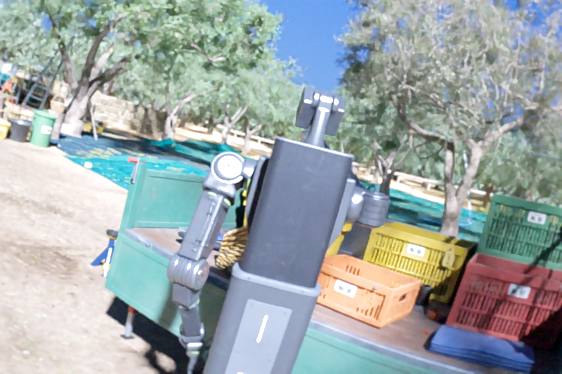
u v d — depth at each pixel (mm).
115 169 7671
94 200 5140
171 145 15808
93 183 6076
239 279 1125
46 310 2151
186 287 1226
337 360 1432
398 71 8999
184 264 1213
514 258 1916
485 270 1647
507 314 1547
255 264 1139
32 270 2604
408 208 15242
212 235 1277
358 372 1377
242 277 1122
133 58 8711
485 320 1597
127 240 2085
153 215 2335
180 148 15942
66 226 3808
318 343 1490
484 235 2033
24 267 2598
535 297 1503
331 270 1770
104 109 17422
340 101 1395
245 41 10910
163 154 12908
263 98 19391
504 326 1553
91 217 4390
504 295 1579
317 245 1133
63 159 7139
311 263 1128
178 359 2111
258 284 1118
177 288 1229
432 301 2077
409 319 1746
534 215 1924
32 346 1725
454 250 2093
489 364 1255
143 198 2267
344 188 1158
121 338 2154
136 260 2028
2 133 6887
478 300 1671
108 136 13301
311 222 1141
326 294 1753
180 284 1221
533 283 1520
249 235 1165
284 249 1138
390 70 9614
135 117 18702
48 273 2660
